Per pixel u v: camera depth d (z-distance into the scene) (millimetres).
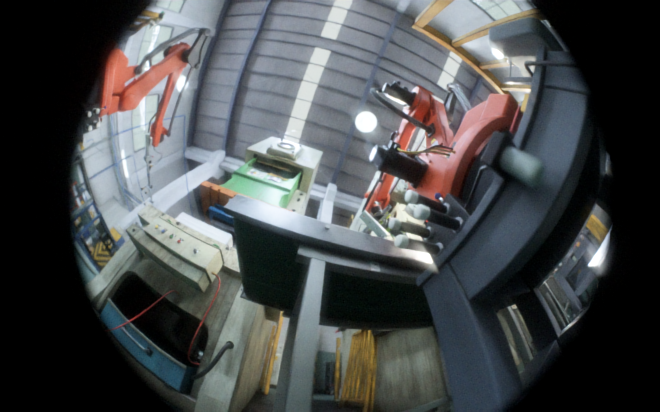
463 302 211
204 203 1517
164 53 635
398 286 564
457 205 356
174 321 864
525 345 211
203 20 3680
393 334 1274
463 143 397
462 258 261
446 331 210
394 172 707
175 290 561
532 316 223
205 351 405
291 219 472
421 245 348
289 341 551
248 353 595
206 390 226
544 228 126
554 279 848
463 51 441
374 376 1016
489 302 210
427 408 300
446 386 404
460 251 272
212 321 557
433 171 632
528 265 340
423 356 816
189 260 582
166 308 790
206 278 619
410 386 703
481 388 75
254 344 761
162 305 743
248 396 576
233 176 1831
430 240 419
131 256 485
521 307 288
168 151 6395
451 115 1028
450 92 1012
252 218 418
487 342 131
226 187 1609
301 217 496
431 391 529
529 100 138
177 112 5993
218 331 530
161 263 518
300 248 436
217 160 7755
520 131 167
